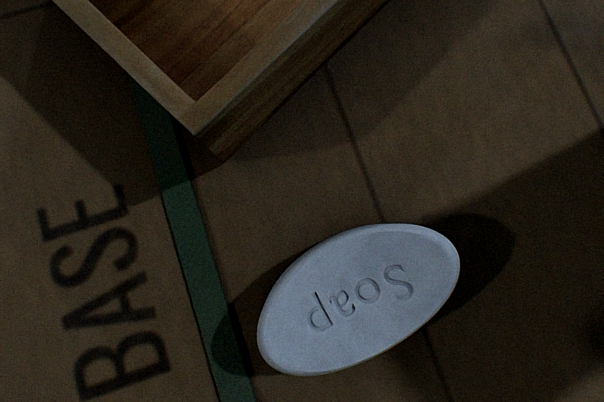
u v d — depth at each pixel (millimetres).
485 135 163
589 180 160
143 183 157
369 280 128
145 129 158
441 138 162
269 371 145
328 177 158
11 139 159
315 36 124
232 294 150
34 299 148
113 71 165
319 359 120
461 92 166
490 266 154
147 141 157
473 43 170
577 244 156
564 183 160
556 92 167
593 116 165
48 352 145
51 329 146
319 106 164
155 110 159
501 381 146
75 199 155
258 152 160
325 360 120
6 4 169
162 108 160
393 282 127
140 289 149
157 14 158
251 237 154
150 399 143
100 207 155
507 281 153
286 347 118
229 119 120
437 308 122
